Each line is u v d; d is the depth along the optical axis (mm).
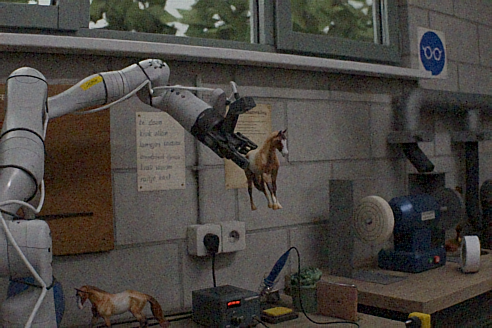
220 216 1786
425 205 1907
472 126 2429
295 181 1964
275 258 1908
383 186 2228
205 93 1761
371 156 2191
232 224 1751
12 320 884
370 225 1817
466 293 1619
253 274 1854
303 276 1622
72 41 1431
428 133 2138
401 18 2374
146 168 1639
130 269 1604
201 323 1530
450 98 2308
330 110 2065
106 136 1546
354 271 1922
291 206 1952
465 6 2617
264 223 1884
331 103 2071
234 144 1315
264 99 1895
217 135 1305
